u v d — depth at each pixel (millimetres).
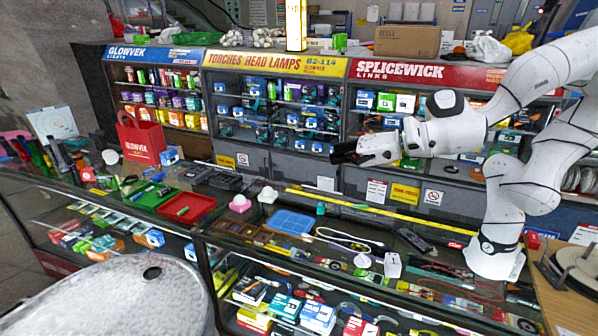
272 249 1193
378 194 2625
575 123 843
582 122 835
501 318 922
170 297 1136
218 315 1518
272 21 10143
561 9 7312
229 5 10495
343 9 9117
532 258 1111
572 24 6999
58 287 1163
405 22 8610
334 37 2448
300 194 1526
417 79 2125
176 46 2981
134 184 1617
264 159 2868
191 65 2816
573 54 728
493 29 7865
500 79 1954
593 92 808
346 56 2338
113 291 1158
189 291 1160
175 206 1443
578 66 733
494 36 7919
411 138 706
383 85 2206
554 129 871
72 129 2156
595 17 1797
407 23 8601
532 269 1067
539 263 1079
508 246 996
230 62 2682
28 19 3109
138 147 1791
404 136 769
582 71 743
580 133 837
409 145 720
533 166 874
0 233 2813
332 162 834
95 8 3520
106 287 1175
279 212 1395
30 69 3334
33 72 3340
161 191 1499
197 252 1343
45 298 1140
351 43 2810
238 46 2894
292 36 2503
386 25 2341
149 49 3056
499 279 1048
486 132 709
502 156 995
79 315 1075
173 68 2912
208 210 1407
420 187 2446
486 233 1027
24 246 2647
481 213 2319
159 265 1275
